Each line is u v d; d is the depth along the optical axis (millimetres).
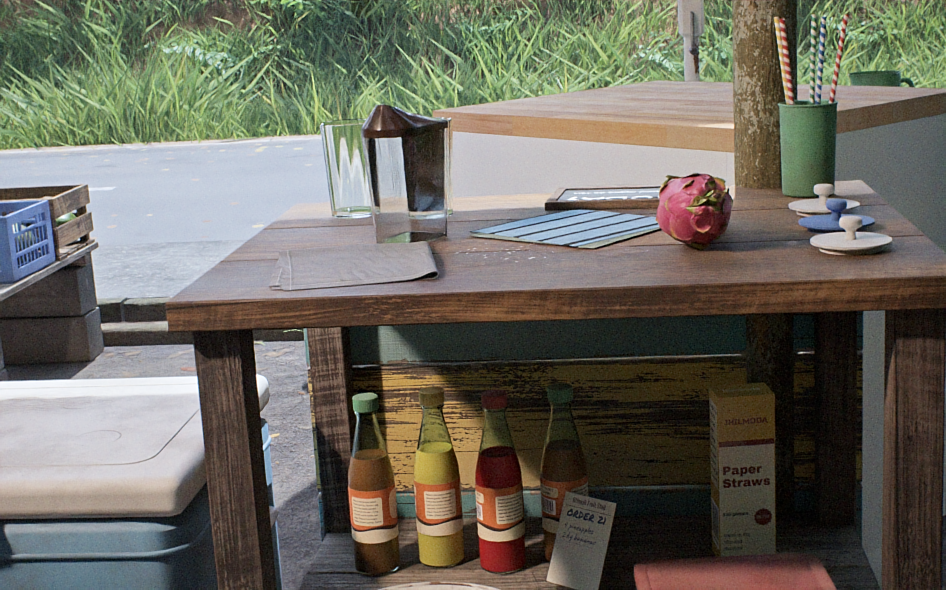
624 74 11670
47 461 1531
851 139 2380
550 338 1870
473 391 1897
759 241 1455
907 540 1333
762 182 1782
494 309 1300
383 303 1309
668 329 1852
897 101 2451
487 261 1431
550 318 1297
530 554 1801
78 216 4704
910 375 1297
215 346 1357
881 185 2454
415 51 12458
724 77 10740
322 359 1855
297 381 4341
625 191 1777
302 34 12886
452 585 1682
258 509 1398
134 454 1538
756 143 1775
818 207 1572
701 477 1893
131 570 1479
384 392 1910
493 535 1733
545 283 1316
